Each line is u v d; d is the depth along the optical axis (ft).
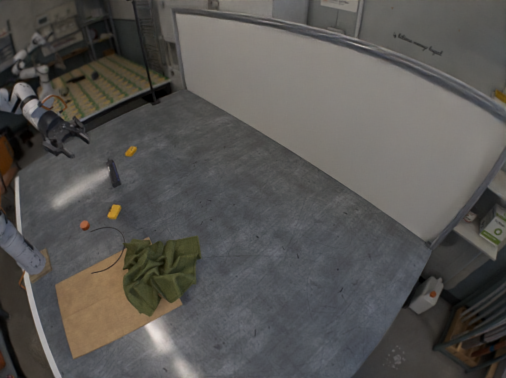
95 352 1.884
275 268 2.619
